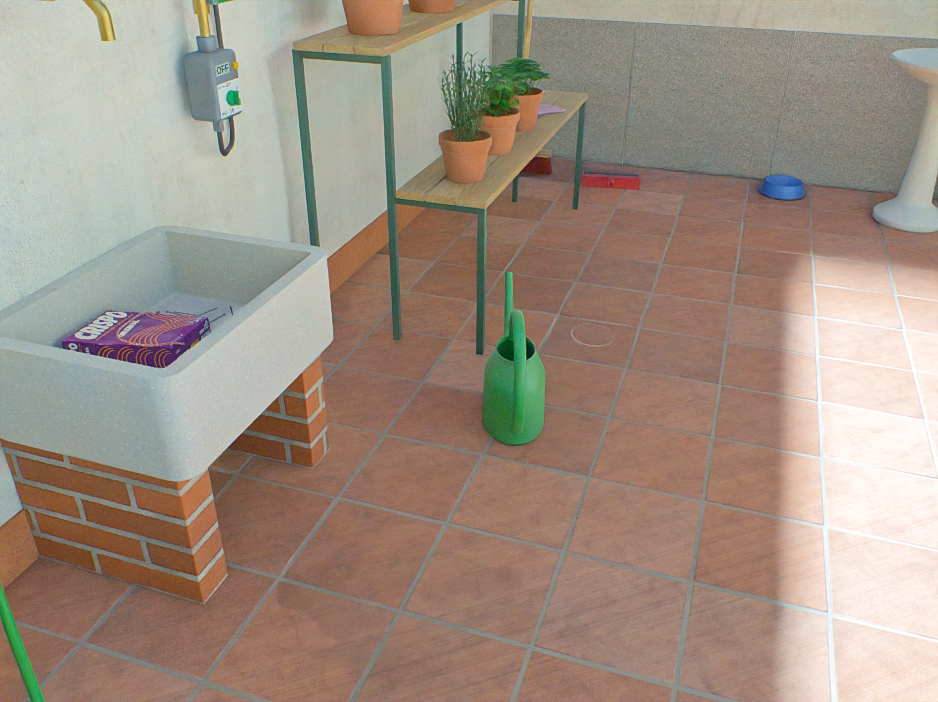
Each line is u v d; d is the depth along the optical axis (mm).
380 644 1443
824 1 3259
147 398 1269
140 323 1572
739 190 3529
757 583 1570
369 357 2296
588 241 3027
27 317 1456
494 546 1653
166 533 1448
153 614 1496
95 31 1540
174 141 1803
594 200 3410
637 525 1708
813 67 3374
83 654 1419
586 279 2745
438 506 1756
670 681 1378
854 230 3137
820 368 2258
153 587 1540
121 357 1486
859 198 3450
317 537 1673
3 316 1417
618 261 2873
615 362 2278
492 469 1866
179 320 1576
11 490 1531
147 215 1760
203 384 1326
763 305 2585
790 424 2027
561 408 2083
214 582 1536
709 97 3557
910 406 2098
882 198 3451
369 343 2364
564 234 3086
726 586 1563
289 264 1699
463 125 2160
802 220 3224
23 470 1498
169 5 1717
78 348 1490
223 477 1836
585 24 3580
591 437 1973
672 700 1349
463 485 1817
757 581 1575
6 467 1511
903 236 3088
